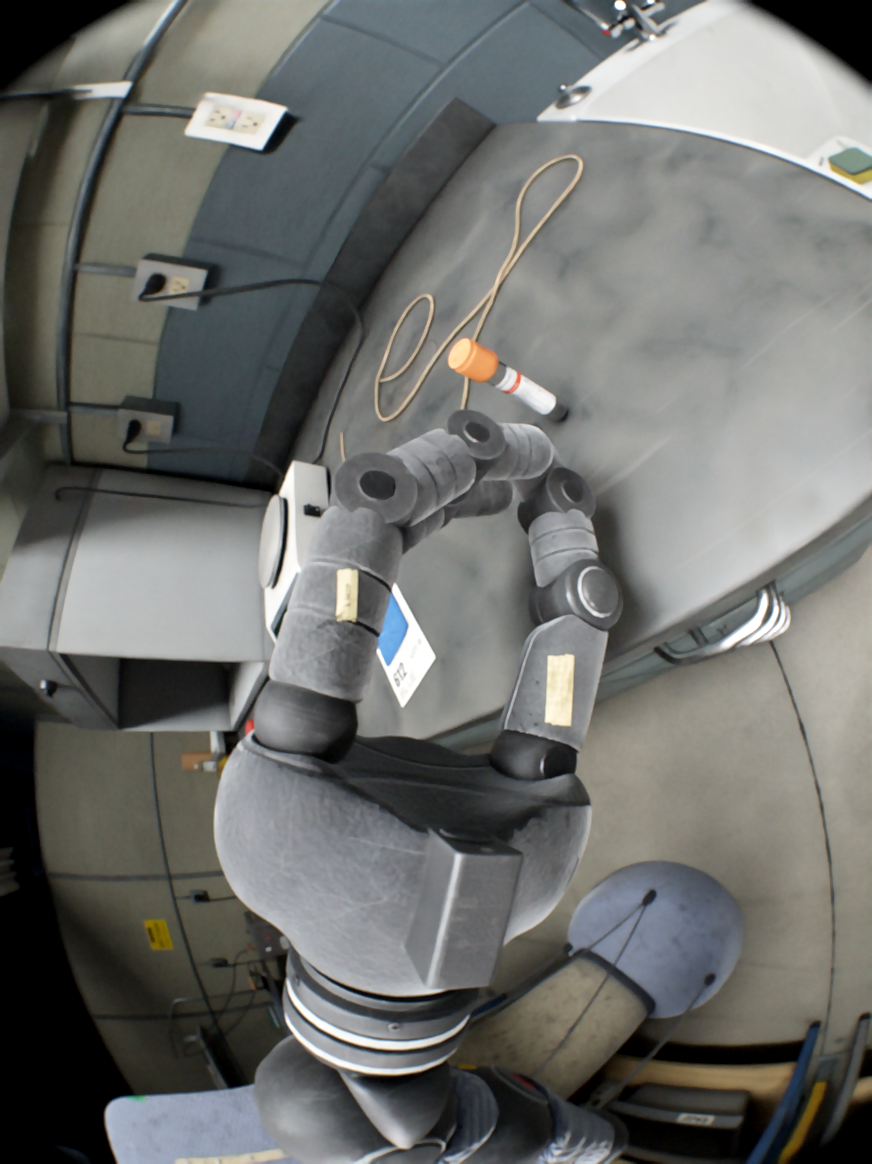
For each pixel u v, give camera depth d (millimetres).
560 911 1060
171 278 340
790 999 323
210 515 713
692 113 138
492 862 57
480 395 263
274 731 74
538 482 144
